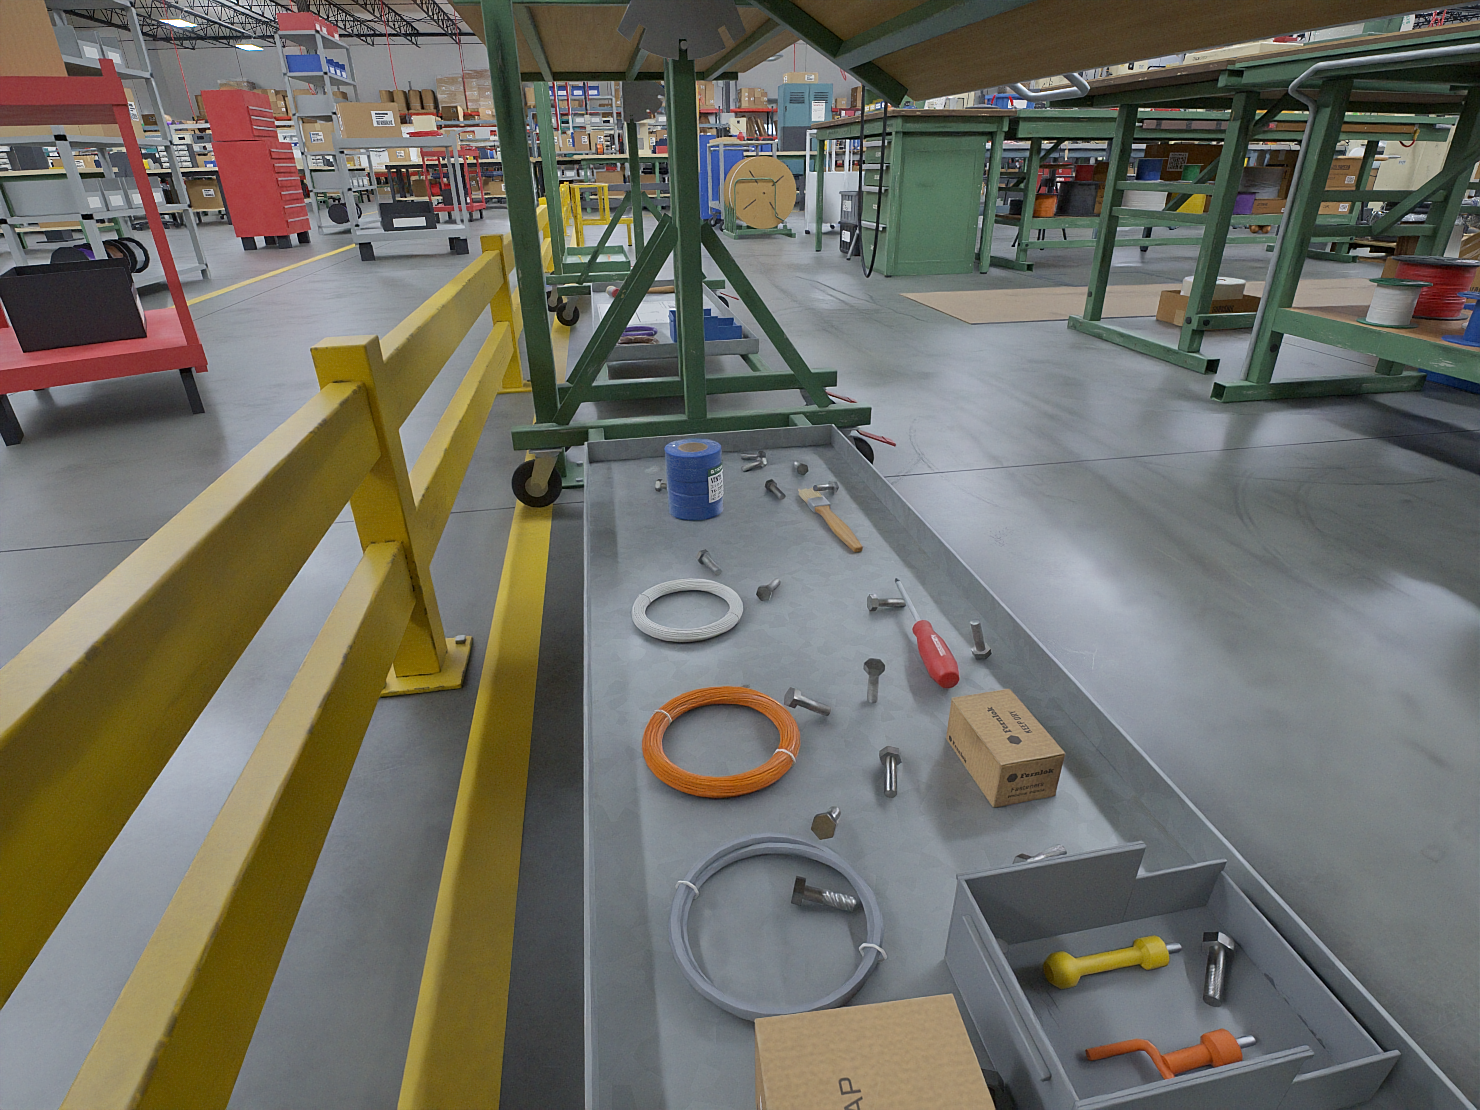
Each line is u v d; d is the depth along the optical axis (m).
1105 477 1.659
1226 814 0.802
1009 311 3.457
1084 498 1.559
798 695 0.681
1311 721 0.932
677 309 1.721
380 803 0.838
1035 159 4.505
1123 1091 0.342
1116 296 3.812
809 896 0.515
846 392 2.296
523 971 0.659
